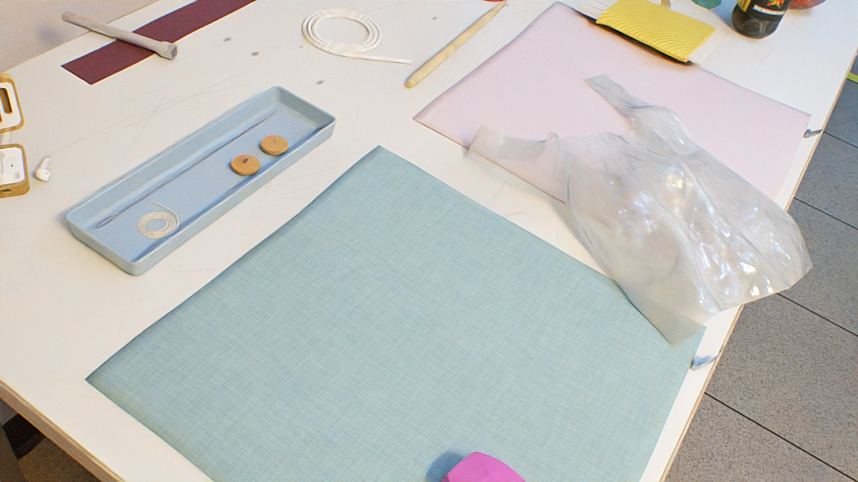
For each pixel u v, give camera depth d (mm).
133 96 868
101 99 856
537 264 786
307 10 1053
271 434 609
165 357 641
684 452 1669
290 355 662
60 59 893
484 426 644
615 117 992
